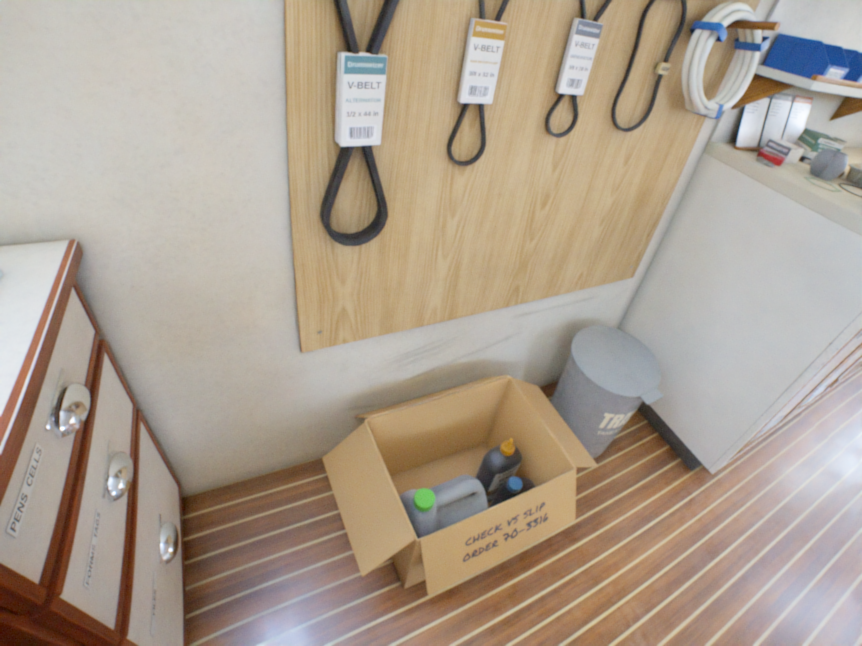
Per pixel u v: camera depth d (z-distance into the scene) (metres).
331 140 0.644
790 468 1.375
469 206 0.851
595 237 1.104
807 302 0.947
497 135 0.777
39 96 0.454
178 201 0.601
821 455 1.440
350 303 0.864
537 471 1.067
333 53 0.565
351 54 0.542
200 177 0.597
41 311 0.440
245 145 0.601
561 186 0.933
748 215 1.041
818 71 0.893
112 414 0.620
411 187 0.764
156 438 0.858
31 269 0.488
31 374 0.381
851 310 0.870
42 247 0.523
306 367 0.938
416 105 0.671
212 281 0.708
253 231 0.690
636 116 0.903
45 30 0.426
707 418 1.241
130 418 0.701
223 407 0.895
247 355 0.841
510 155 0.818
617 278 1.283
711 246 1.151
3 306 0.437
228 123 0.571
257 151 0.615
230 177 0.619
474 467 1.228
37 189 0.505
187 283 0.687
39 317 0.433
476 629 0.899
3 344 0.400
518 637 0.897
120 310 0.656
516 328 1.220
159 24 0.465
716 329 1.177
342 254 0.784
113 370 0.664
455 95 0.690
